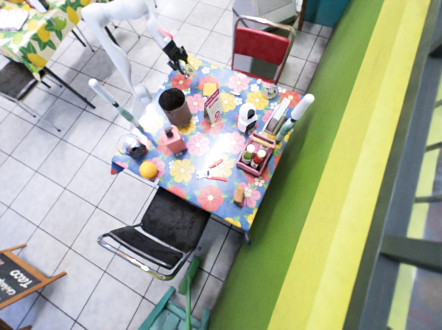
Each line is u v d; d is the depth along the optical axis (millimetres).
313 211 481
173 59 875
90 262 1486
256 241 951
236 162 817
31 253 1536
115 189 1651
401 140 370
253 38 1096
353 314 298
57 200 1656
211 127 934
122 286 1420
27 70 1525
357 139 430
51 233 1574
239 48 1182
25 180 1734
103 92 649
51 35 1310
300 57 1943
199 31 2145
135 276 1435
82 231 1562
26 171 1761
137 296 1394
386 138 399
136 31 2211
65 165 1753
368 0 979
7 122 1943
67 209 1626
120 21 2279
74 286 1442
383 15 646
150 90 1944
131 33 2207
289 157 1117
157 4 2326
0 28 1244
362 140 407
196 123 947
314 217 461
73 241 1543
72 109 1938
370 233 339
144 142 935
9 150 1841
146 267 689
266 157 801
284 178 987
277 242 637
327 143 604
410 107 388
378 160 386
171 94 881
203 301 1357
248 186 836
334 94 789
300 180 703
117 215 1582
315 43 1984
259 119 931
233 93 974
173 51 869
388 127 406
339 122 586
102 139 1809
